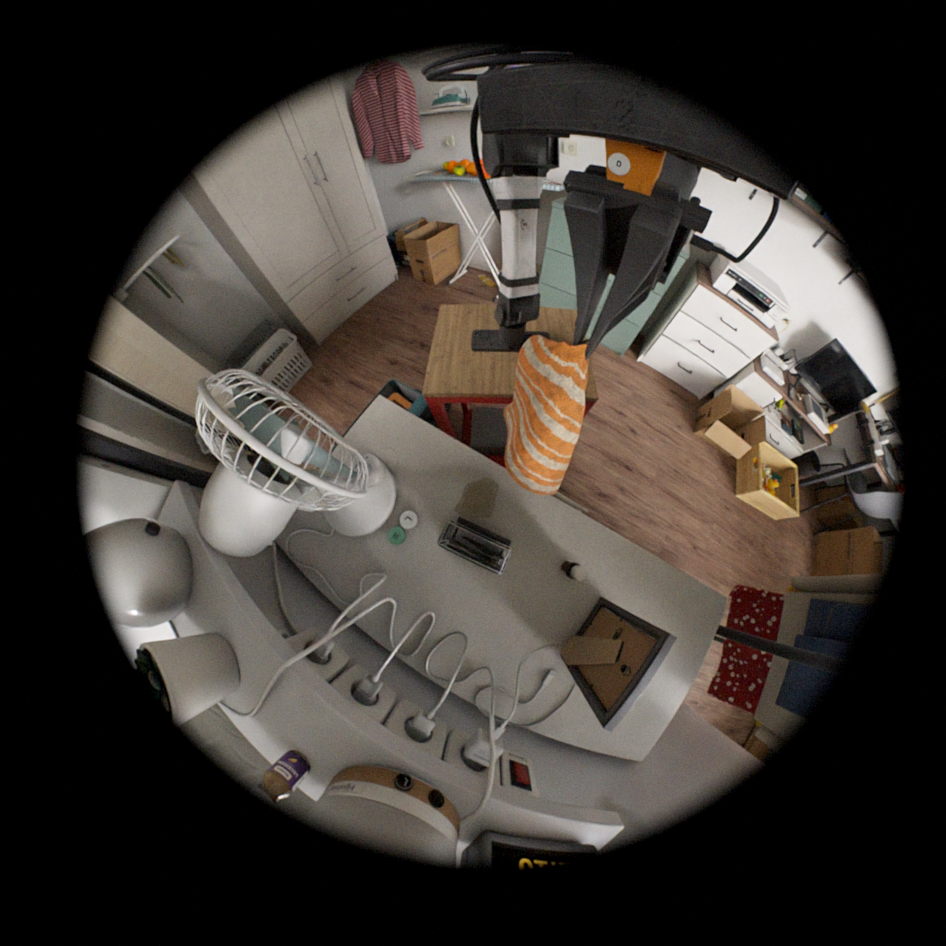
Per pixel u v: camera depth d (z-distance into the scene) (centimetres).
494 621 33.6
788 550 96.8
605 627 28.3
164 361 52.5
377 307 164.4
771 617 39.5
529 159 18.5
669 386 138.2
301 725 9.9
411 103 58.9
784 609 30.1
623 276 10.7
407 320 157.2
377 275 155.9
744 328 79.2
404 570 36.2
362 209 107.9
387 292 171.5
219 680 8.5
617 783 17.6
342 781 7.1
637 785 16.9
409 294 168.9
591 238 9.6
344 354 147.3
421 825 5.2
